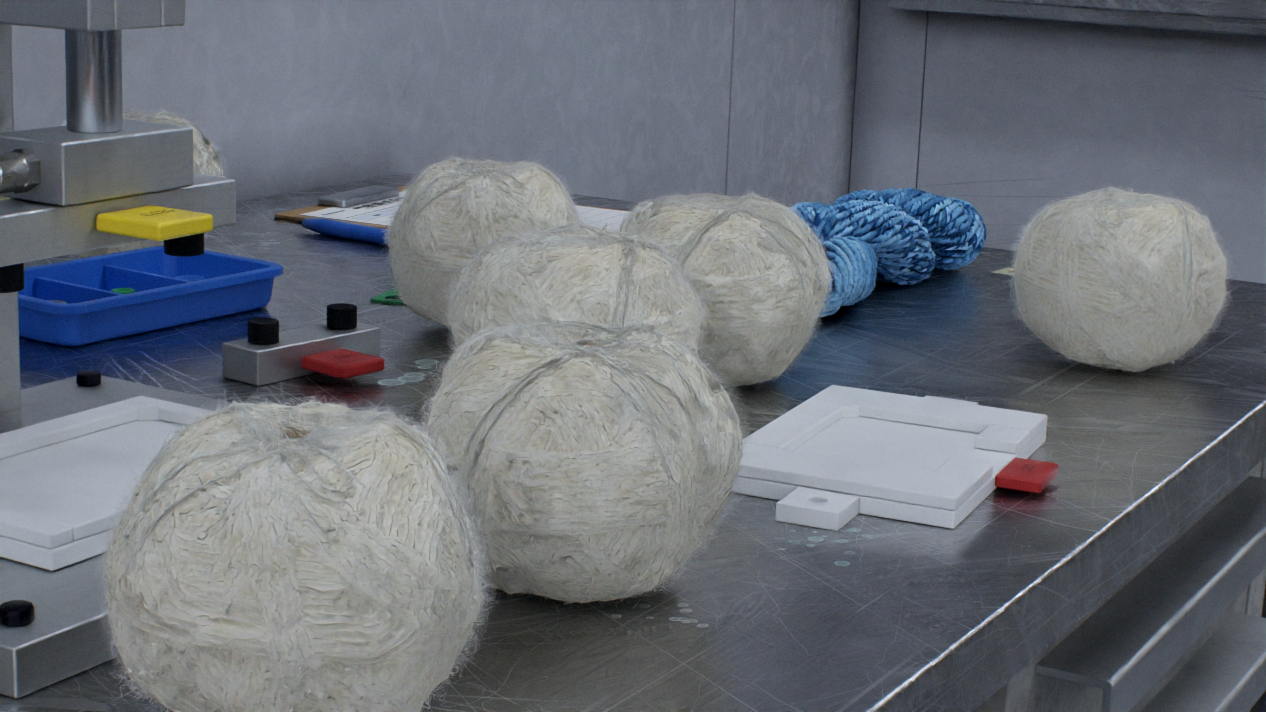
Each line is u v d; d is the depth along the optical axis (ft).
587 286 2.645
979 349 3.428
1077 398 3.122
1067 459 2.784
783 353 3.047
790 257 3.003
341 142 4.964
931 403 2.894
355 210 4.493
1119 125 6.993
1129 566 2.605
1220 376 3.303
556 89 5.752
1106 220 3.215
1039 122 7.134
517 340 2.157
